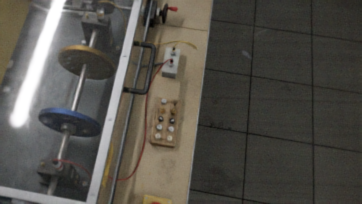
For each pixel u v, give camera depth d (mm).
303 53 2126
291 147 1894
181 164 999
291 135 1920
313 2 2278
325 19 2226
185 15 1203
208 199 1784
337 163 1859
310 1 2281
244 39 2165
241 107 1985
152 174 988
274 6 2264
